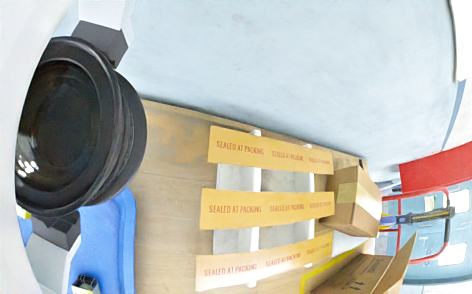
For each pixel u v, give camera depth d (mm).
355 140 400
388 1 67
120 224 154
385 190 1757
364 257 343
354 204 263
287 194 229
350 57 148
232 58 175
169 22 124
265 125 348
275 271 183
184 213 207
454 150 367
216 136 202
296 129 358
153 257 167
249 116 313
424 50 91
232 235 214
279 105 269
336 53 148
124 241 135
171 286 161
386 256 289
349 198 280
